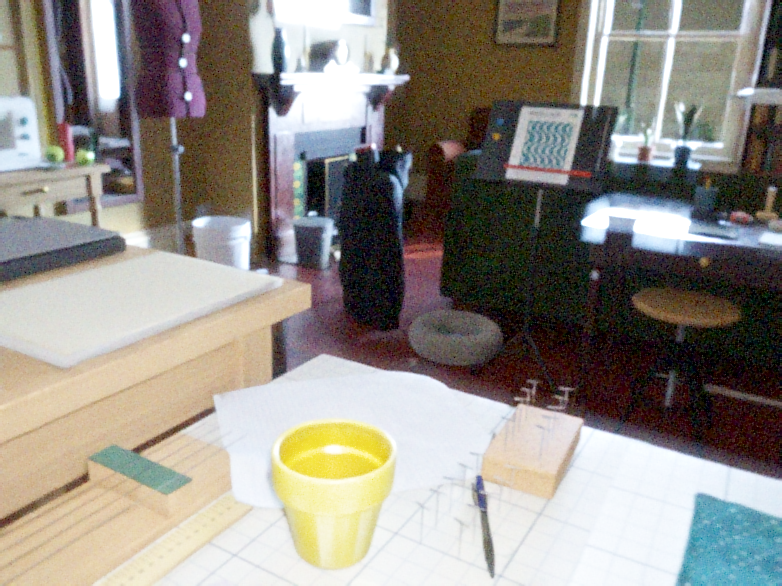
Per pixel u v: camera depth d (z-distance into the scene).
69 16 3.397
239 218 3.935
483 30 5.932
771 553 0.572
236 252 3.766
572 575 0.546
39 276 0.976
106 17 3.571
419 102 6.411
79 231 1.087
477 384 2.770
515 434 0.735
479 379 2.816
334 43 4.463
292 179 4.430
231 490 0.672
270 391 0.877
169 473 0.630
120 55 3.684
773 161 4.824
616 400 2.675
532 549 0.604
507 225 3.140
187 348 0.796
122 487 0.633
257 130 4.150
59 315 0.796
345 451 0.619
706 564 0.557
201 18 4.099
